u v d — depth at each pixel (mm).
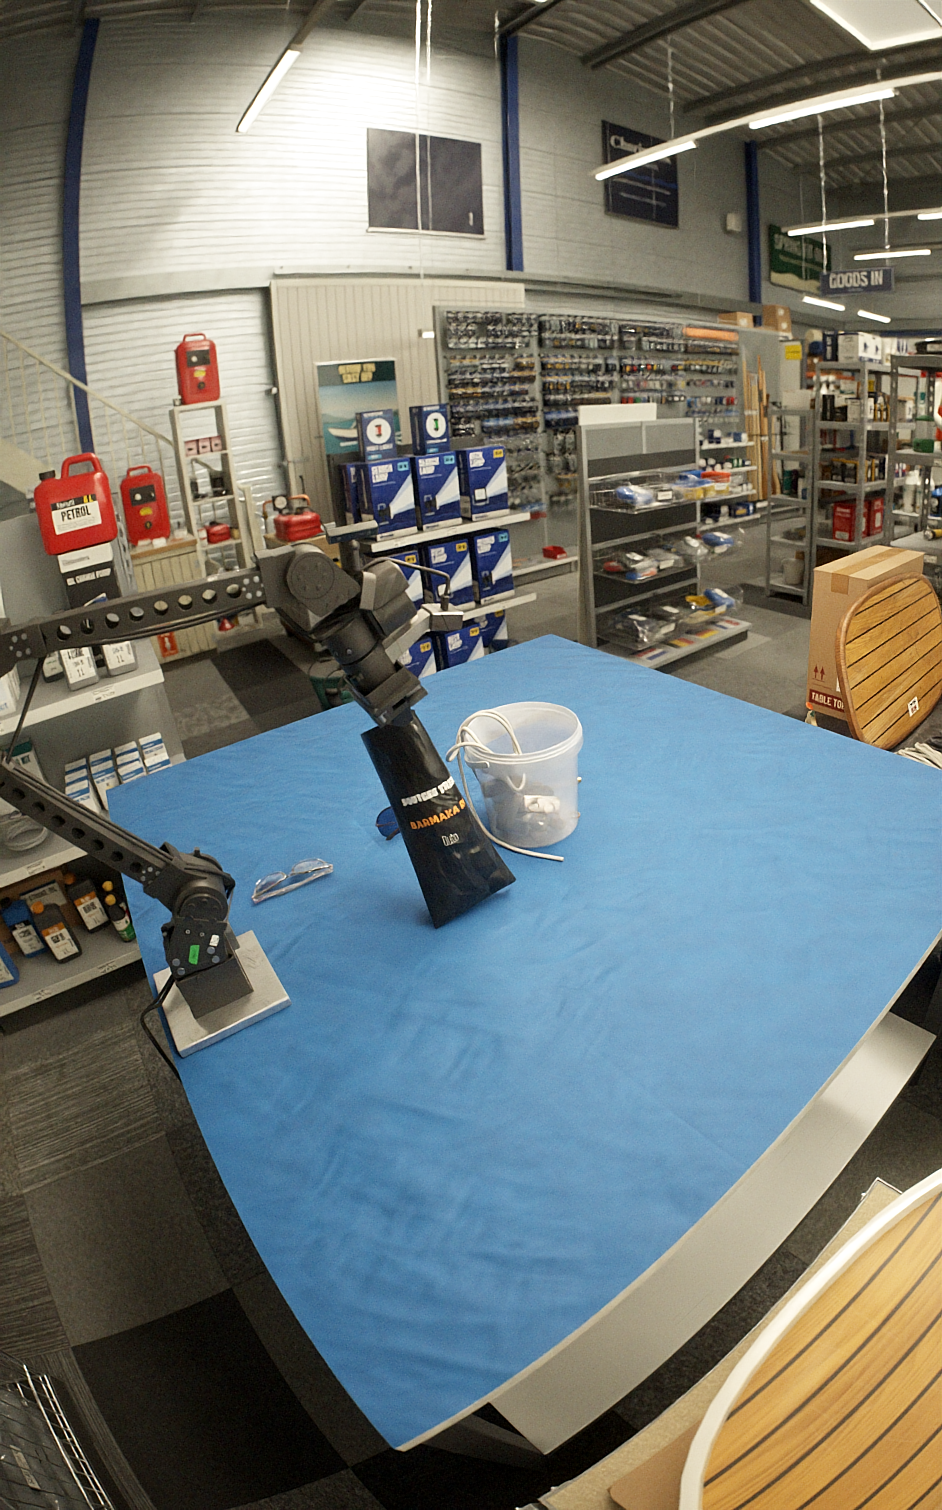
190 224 4785
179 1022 664
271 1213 469
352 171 5708
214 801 1176
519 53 6424
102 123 3765
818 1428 315
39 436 4407
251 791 1215
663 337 6704
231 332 5434
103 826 580
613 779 1256
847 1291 447
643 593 4250
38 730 1653
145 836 1052
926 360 2457
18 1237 763
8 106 2978
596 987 787
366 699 739
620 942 861
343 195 5732
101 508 1550
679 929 881
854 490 4518
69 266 4025
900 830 1059
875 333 12285
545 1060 682
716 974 800
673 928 884
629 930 883
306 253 5691
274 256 5476
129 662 1589
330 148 5440
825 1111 1177
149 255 4621
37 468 3831
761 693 3663
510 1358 365
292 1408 642
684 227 9141
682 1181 537
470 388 5357
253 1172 509
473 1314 403
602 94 7431
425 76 5793
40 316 4081
